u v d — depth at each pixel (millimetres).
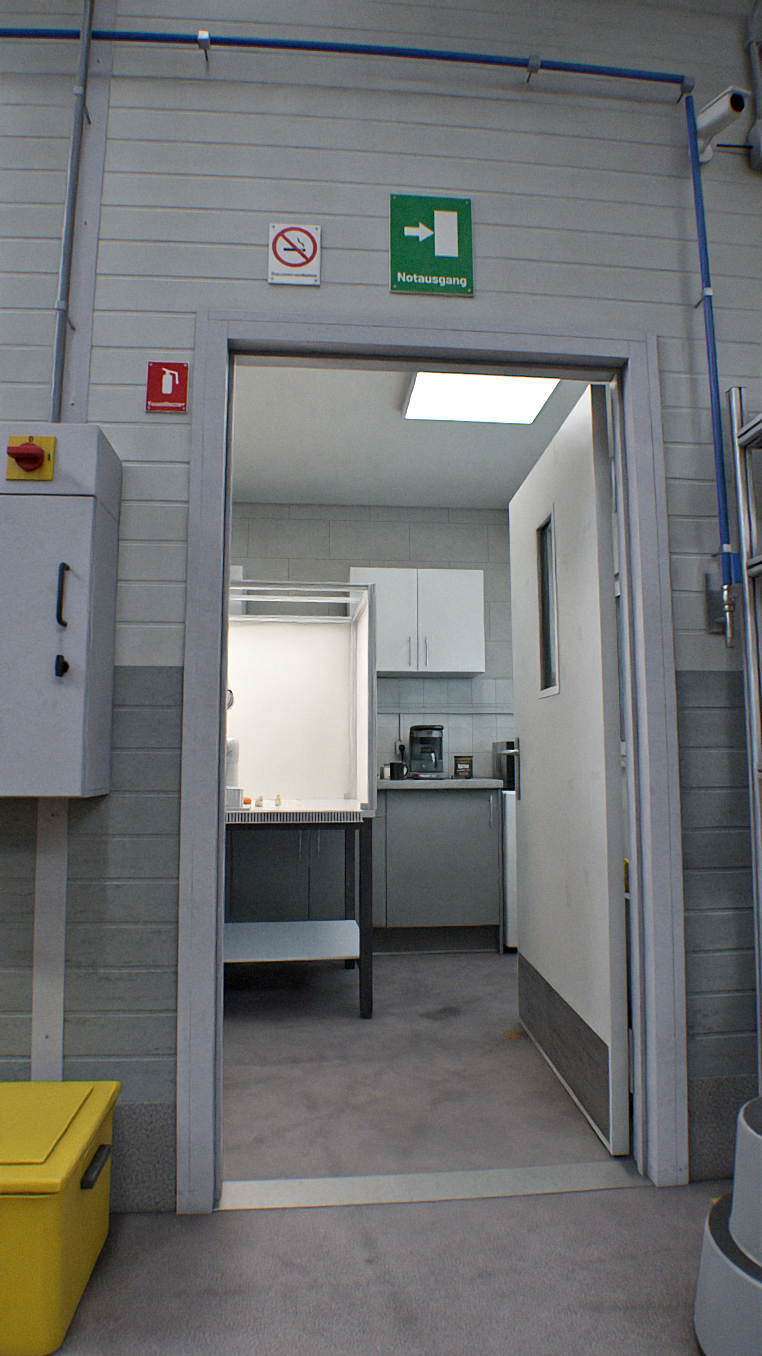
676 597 1944
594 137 2075
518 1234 1596
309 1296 1403
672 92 2117
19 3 1973
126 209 1932
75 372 1870
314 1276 1462
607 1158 1908
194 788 1776
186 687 1800
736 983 1848
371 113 2023
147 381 1880
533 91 2075
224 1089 2337
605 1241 1564
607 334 1996
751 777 1849
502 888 4025
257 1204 1709
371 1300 1392
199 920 1744
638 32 2131
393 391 3281
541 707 2654
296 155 1989
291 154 1988
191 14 2012
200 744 1788
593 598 2113
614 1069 1932
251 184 1969
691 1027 1827
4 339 1865
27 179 1917
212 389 1885
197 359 1890
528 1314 1349
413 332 1948
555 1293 1405
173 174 1954
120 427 1866
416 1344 1278
